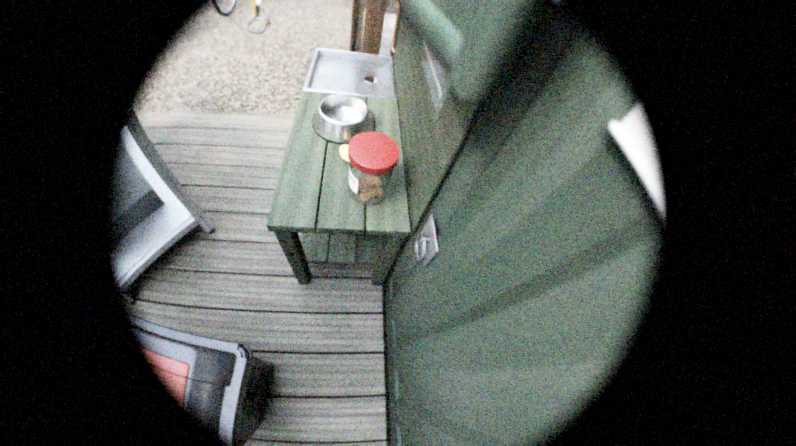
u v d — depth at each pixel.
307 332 0.888
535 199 0.229
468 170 0.376
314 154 0.692
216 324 0.841
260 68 1.752
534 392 0.207
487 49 0.142
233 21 2.200
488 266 0.309
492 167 0.290
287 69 1.789
